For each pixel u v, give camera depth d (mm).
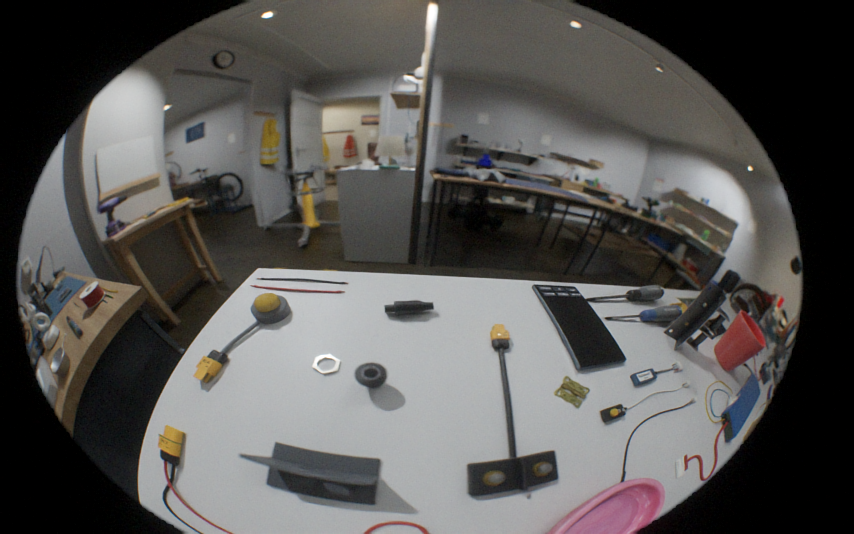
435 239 1496
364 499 73
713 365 121
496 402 151
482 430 129
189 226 1018
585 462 85
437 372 178
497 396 156
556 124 2257
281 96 1609
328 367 176
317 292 264
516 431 125
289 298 251
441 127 2543
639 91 657
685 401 98
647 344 190
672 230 1181
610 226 3164
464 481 90
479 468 93
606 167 2615
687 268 1710
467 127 2514
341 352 191
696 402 88
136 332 203
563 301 255
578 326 215
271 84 1302
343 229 1475
